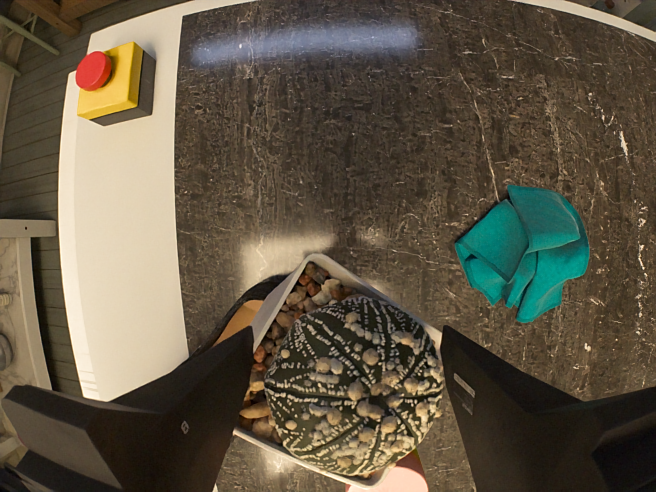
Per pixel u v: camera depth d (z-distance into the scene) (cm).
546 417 5.6
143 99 32.3
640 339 31.5
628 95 30.9
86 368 36.1
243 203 33.9
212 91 33.9
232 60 33.7
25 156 133.2
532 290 30.3
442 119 32.6
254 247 33.9
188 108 34.1
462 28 32.2
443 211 32.9
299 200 33.6
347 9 32.9
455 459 33.2
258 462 34.5
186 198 34.2
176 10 34.2
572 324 32.2
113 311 35.3
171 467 6.7
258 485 34.6
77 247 35.4
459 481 33.3
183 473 7.2
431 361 11.3
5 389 111.7
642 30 30.4
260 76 33.6
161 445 6.5
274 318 13.9
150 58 32.9
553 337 32.4
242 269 34.1
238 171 33.9
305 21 33.2
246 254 34.0
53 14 106.6
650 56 30.3
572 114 31.7
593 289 32.0
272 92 33.5
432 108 32.7
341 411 9.9
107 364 35.5
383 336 10.9
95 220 35.2
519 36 31.8
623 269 31.6
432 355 11.7
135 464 5.5
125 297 35.1
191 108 34.0
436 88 32.6
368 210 33.3
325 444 9.9
